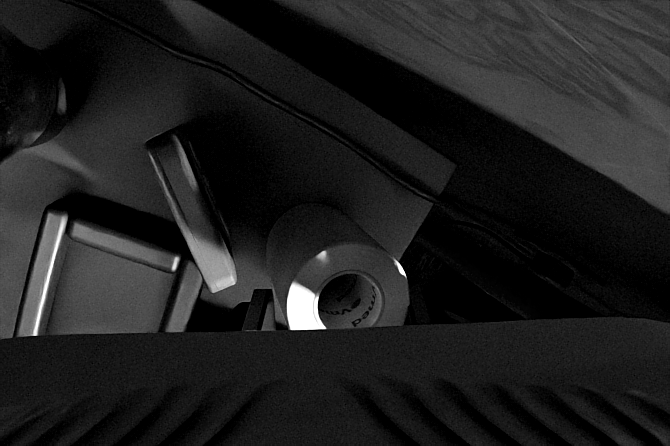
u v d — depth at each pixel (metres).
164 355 0.052
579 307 0.435
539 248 0.602
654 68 0.110
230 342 0.054
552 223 0.427
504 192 0.426
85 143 0.241
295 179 0.263
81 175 0.244
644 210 0.223
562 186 0.281
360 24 0.216
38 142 0.203
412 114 0.342
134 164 0.248
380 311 0.203
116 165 0.246
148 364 0.051
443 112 0.285
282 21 0.289
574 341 0.052
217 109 0.250
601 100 0.146
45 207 0.226
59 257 0.232
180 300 0.242
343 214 0.254
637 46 0.106
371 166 0.269
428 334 0.054
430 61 0.211
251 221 0.263
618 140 0.167
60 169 0.241
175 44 0.240
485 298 0.941
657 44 0.100
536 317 0.471
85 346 0.054
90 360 0.051
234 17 0.354
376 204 0.273
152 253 0.236
